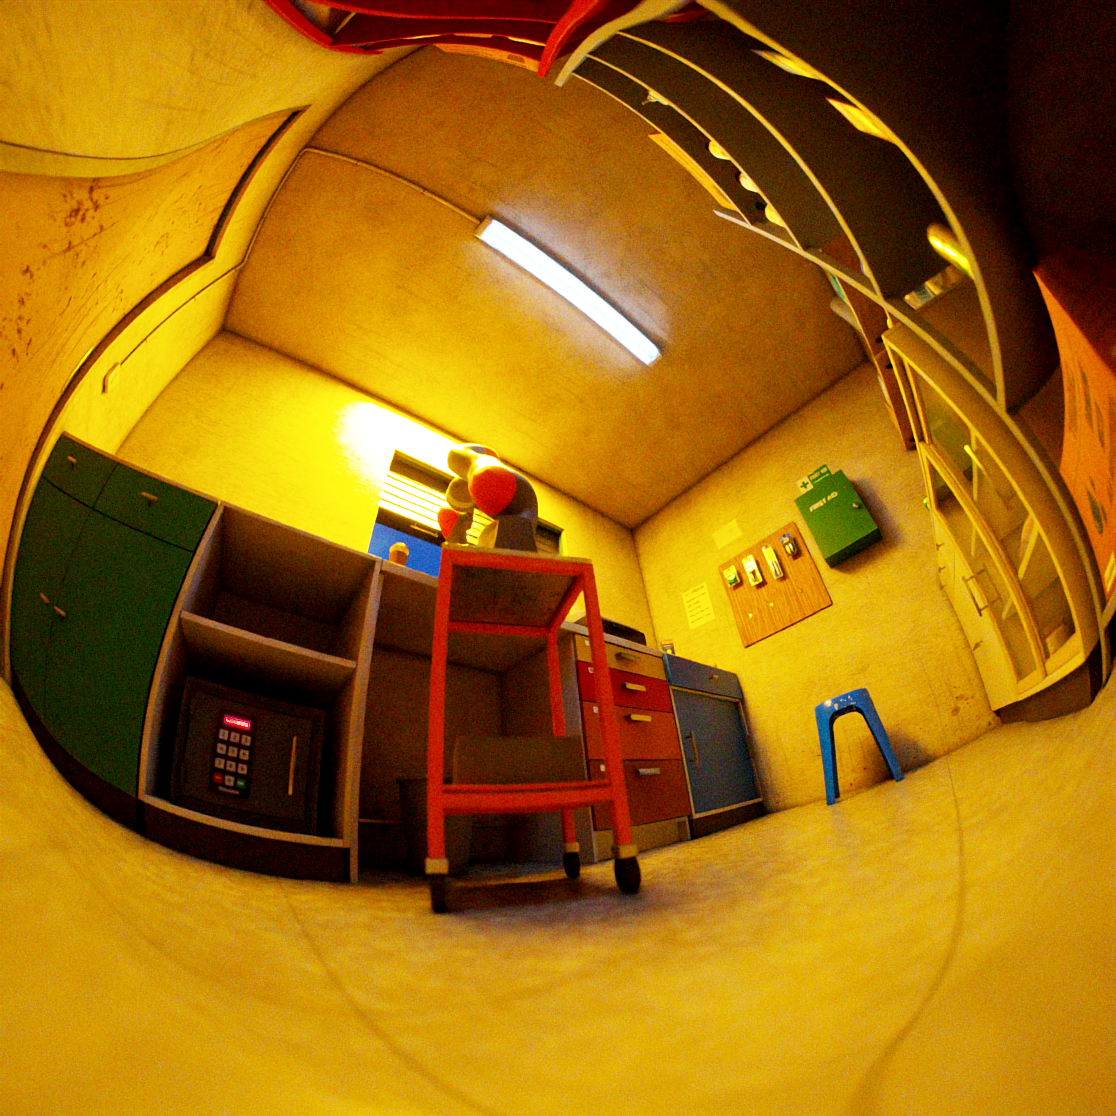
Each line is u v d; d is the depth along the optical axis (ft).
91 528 1.760
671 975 0.720
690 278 5.912
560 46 0.942
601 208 4.851
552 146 3.889
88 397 1.771
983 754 2.259
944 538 3.618
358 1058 0.234
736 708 7.487
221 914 0.758
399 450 7.094
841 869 1.259
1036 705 1.711
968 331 1.442
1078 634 0.751
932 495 3.283
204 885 1.024
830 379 7.633
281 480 5.139
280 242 4.253
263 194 3.048
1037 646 1.581
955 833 0.897
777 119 0.926
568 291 5.890
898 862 0.983
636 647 6.054
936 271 1.495
